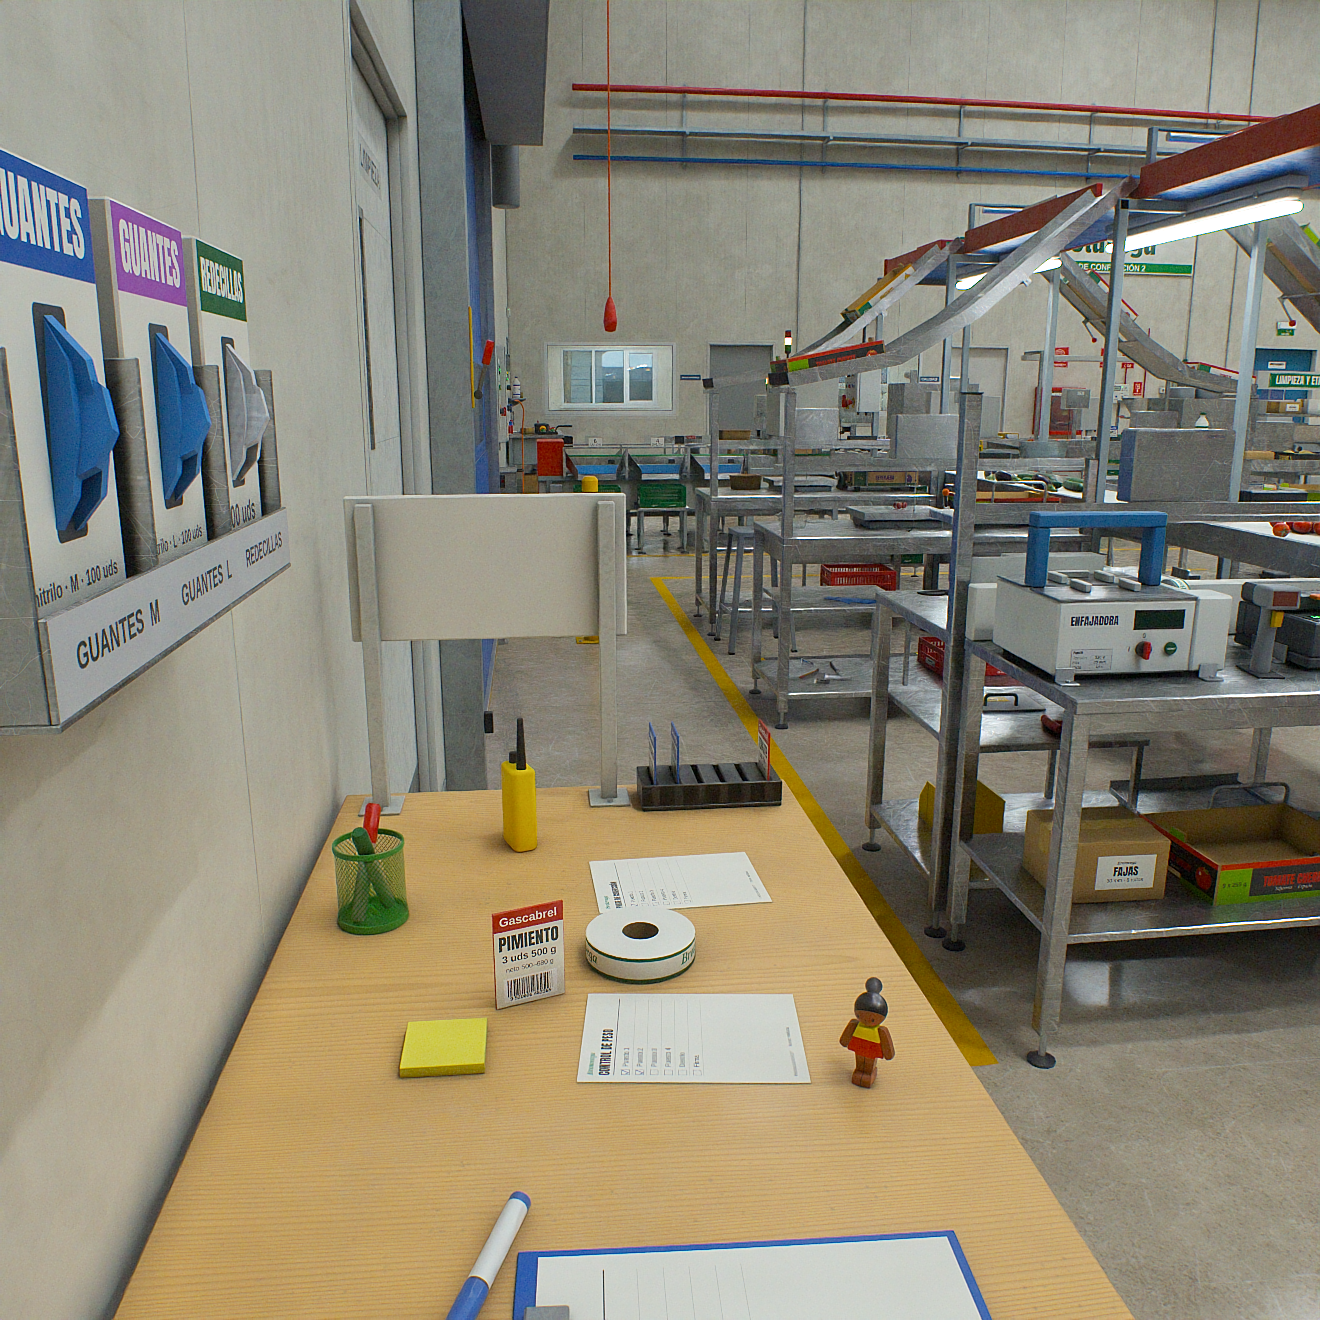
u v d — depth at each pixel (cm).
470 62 541.1
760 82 1477.2
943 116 1515.1
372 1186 83.1
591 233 1499.5
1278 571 323.2
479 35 380.9
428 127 308.6
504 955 106.6
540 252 1497.7
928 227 1549.5
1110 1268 169.5
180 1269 74.5
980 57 1501.5
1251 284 431.1
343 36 183.4
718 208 1510.8
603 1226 79.2
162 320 63.7
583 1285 73.2
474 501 153.2
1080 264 1583.9
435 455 330.8
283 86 137.4
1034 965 263.0
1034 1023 223.2
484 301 561.0
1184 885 237.9
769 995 110.1
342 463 177.0
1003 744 272.4
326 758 157.7
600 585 155.7
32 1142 63.2
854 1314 70.7
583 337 1531.5
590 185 1484.3
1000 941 274.9
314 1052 100.3
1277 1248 172.5
